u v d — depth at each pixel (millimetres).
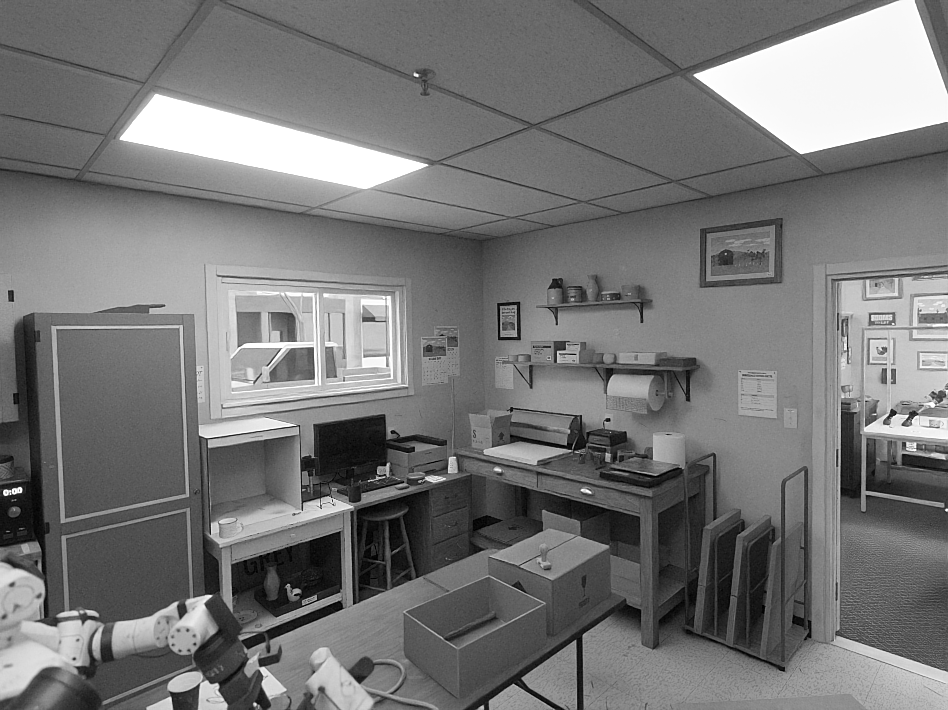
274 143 2265
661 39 1530
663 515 3680
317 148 2336
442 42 1525
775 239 3094
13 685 740
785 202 3069
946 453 6433
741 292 3259
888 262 2731
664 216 3591
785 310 3091
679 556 3608
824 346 2947
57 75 1673
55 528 2331
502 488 4769
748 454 3267
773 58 1626
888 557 4096
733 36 1521
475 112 2017
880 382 6991
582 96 1896
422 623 1705
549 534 2135
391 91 1829
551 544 2027
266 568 3160
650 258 3675
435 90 1816
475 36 1497
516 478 3656
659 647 2995
